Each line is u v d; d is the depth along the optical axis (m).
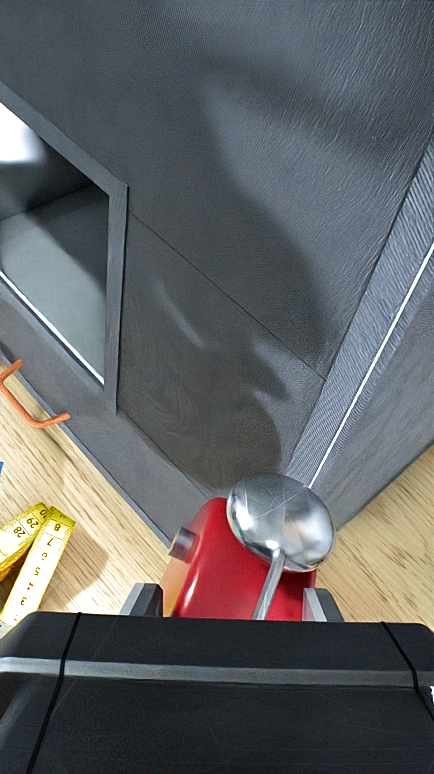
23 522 0.418
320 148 0.192
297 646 0.137
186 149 0.236
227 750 0.106
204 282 0.268
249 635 0.142
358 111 0.176
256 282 0.244
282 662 0.130
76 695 0.121
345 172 0.189
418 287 0.196
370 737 0.110
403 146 0.171
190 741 0.108
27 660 0.129
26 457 0.477
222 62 0.202
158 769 0.101
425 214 0.176
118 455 0.435
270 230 0.225
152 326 0.317
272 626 0.146
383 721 0.115
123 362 0.360
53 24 0.257
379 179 0.182
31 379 0.492
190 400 0.326
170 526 0.429
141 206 0.275
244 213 0.230
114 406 0.397
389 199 0.183
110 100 0.254
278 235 0.223
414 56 0.156
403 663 0.130
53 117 0.291
